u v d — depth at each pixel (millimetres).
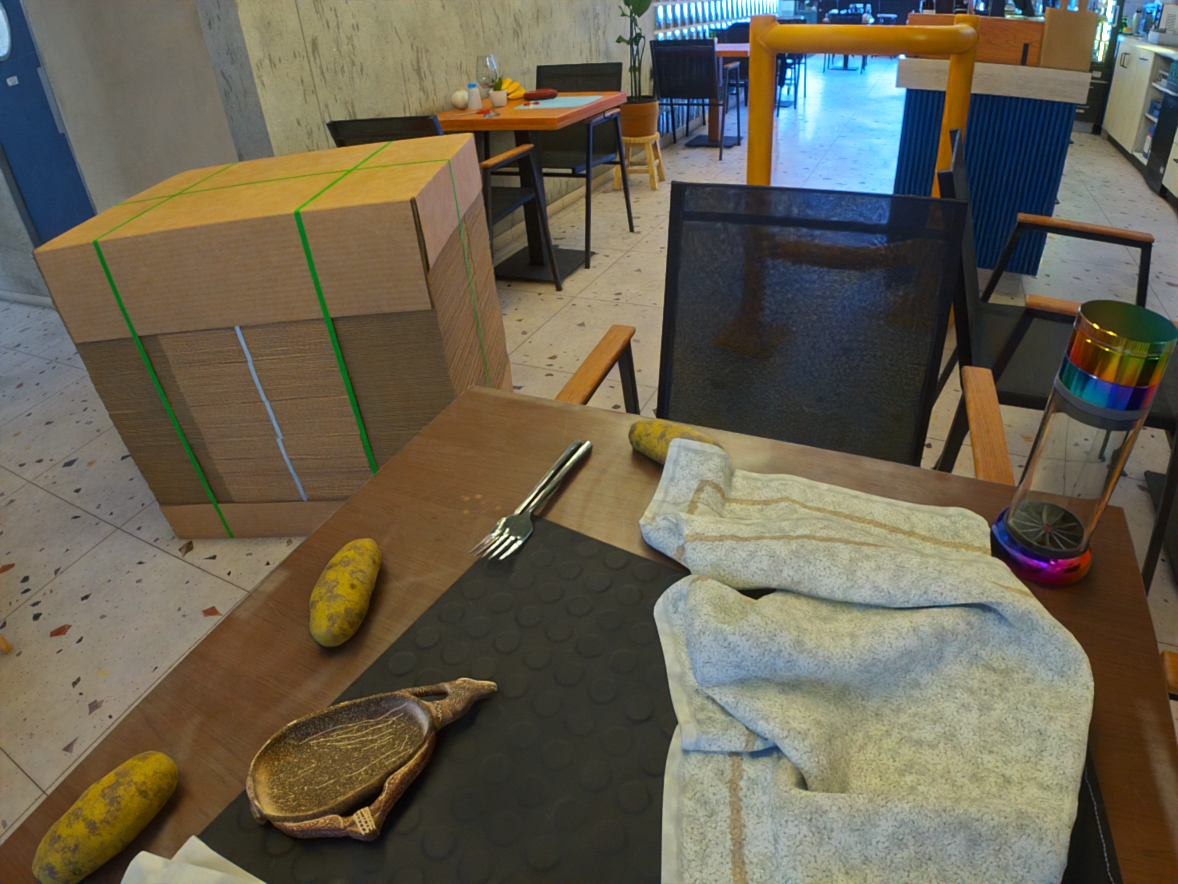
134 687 1333
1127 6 5956
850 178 4192
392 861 349
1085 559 466
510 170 3385
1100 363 384
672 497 581
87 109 2392
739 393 1181
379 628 495
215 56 1970
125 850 356
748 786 369
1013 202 2410
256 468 1583
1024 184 2363
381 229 1229
